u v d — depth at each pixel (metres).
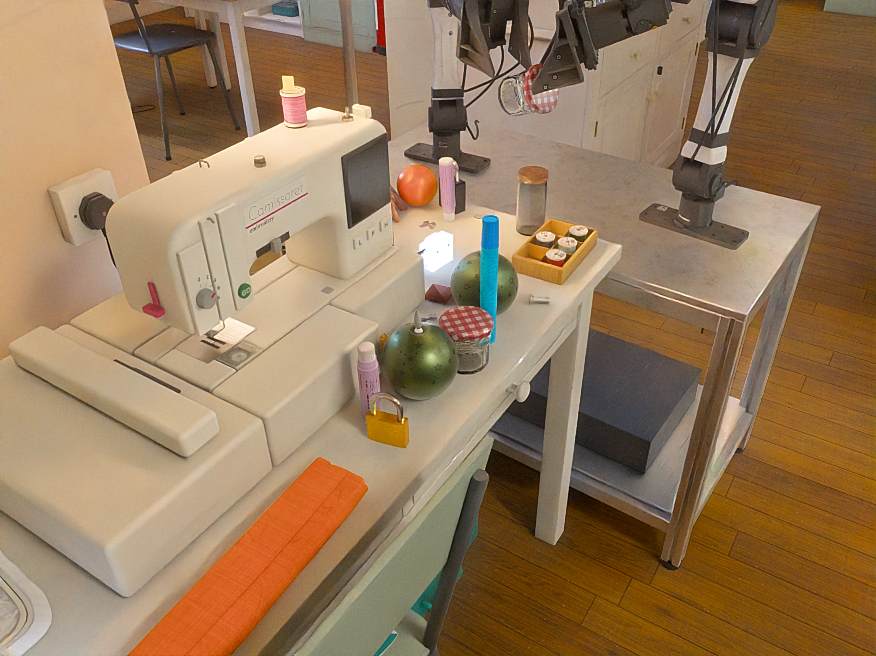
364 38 4.749
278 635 0.720
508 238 1.323
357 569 0.902
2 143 0.975
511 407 1.812
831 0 5.400
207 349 0.930
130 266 0.828
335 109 3.968
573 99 2.333
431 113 1.650
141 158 1.160
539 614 1.557
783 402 2.071
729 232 1.435
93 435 0.810
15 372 0.899
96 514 0.723
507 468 1.887
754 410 1.822
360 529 0.814
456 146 1.711
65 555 0.776
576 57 1.065
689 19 2.796
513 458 1.770
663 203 1.558
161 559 0.757
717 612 1.555
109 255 1.165
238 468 0.817
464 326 0.994
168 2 3.135
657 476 1.659
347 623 0.635
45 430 0.818
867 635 1.509
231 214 0.818
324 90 4.214
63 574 0.773
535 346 1.083
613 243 1.304
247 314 0.991
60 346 0.883
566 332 1.304
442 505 0.719
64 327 0.973
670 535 1.584
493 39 1.253
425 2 2.657
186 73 4.496
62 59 1.007
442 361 0.931
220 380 0.883
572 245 1.228
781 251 1.395
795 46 4.766
